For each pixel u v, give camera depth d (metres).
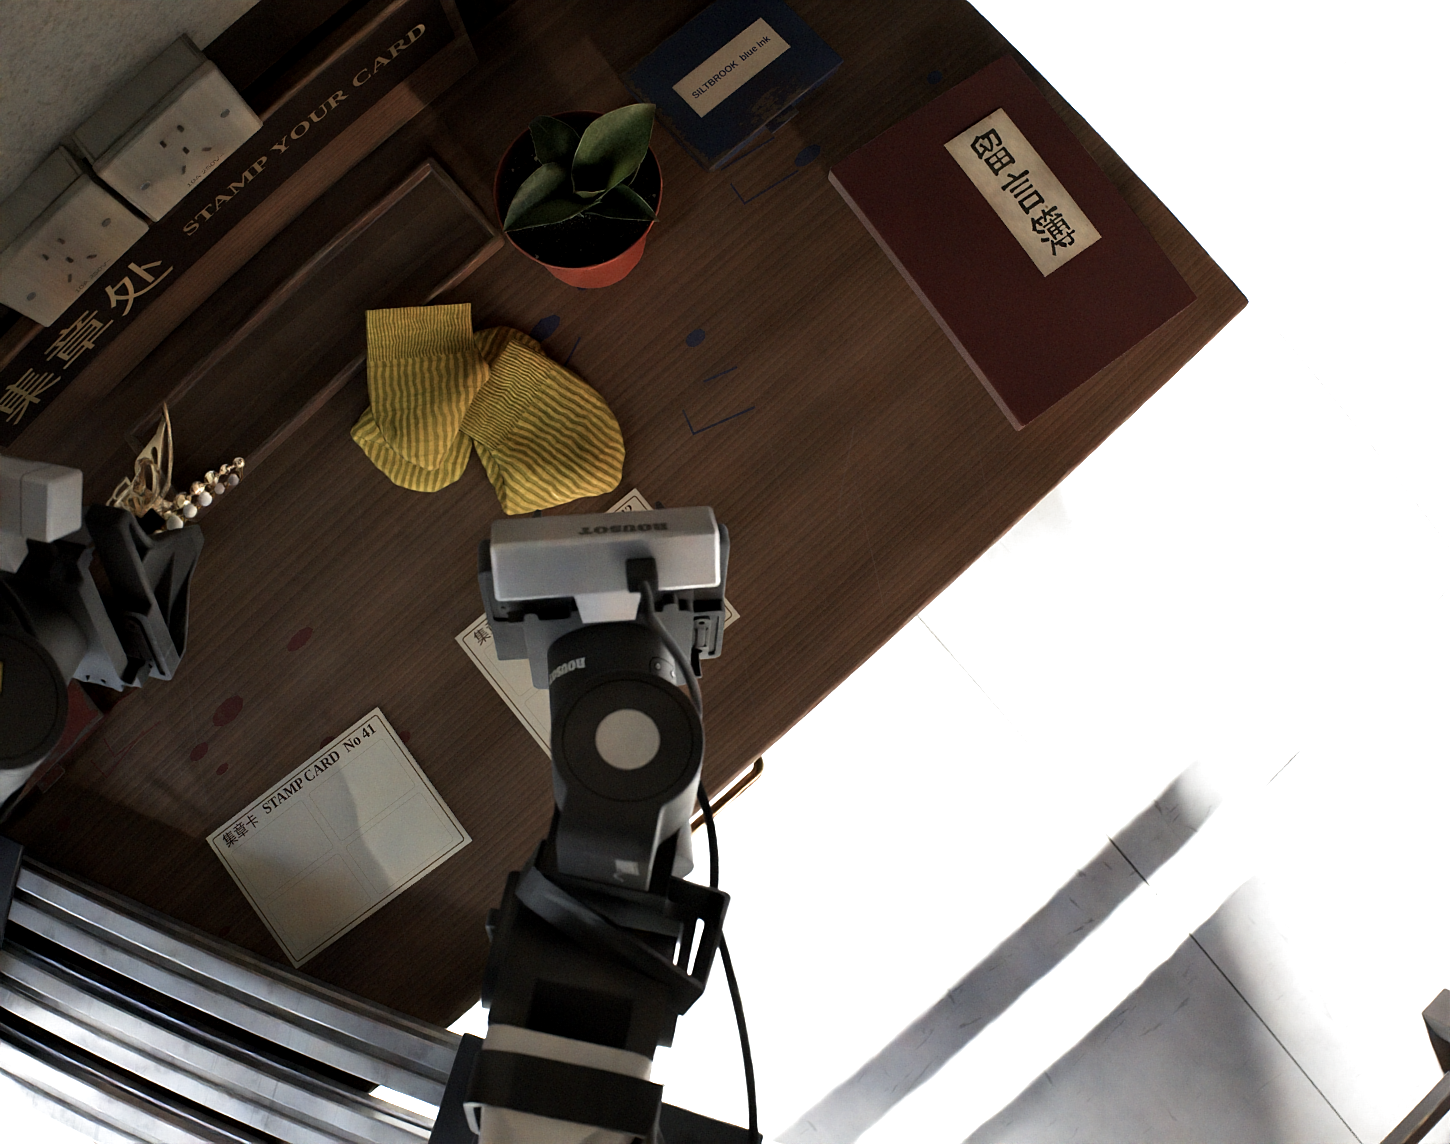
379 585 0.881
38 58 0.593
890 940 1.610
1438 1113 1.410
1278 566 1.637
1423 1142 1.582
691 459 0.885
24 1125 1.598
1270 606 1.634
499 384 0.879
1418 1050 1.591
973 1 1.689
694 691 0.539
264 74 0.766
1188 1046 1.597
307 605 0.880
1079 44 1.686
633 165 0.772
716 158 0.881
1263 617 1.633
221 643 0.879
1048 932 1.609
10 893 0.822
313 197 0.891
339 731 0.874
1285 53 1.685
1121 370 0.887
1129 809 1.618
